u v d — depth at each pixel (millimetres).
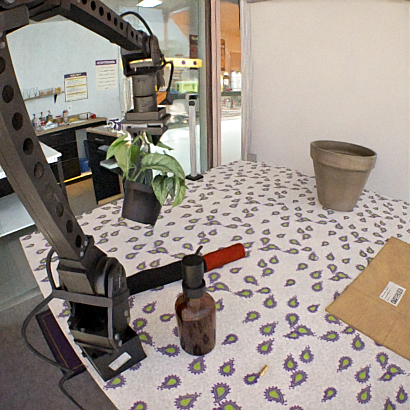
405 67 752
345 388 300
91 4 272
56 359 1111
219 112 2270
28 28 2778
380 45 791
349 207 856
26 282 1680
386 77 832
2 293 1513
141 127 584
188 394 323
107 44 3912
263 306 501
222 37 5712
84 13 248
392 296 468
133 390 323
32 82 3218
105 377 327
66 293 315
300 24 1001
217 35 1981
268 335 431
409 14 628
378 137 951
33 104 3362
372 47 821
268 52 1175
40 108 3475
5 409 690
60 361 1103
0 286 1578
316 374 339
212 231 777
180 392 326
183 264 334
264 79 1249
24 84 3128
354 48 880
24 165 190
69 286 317
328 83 1030
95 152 2826
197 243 720
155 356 391
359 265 593
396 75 796
